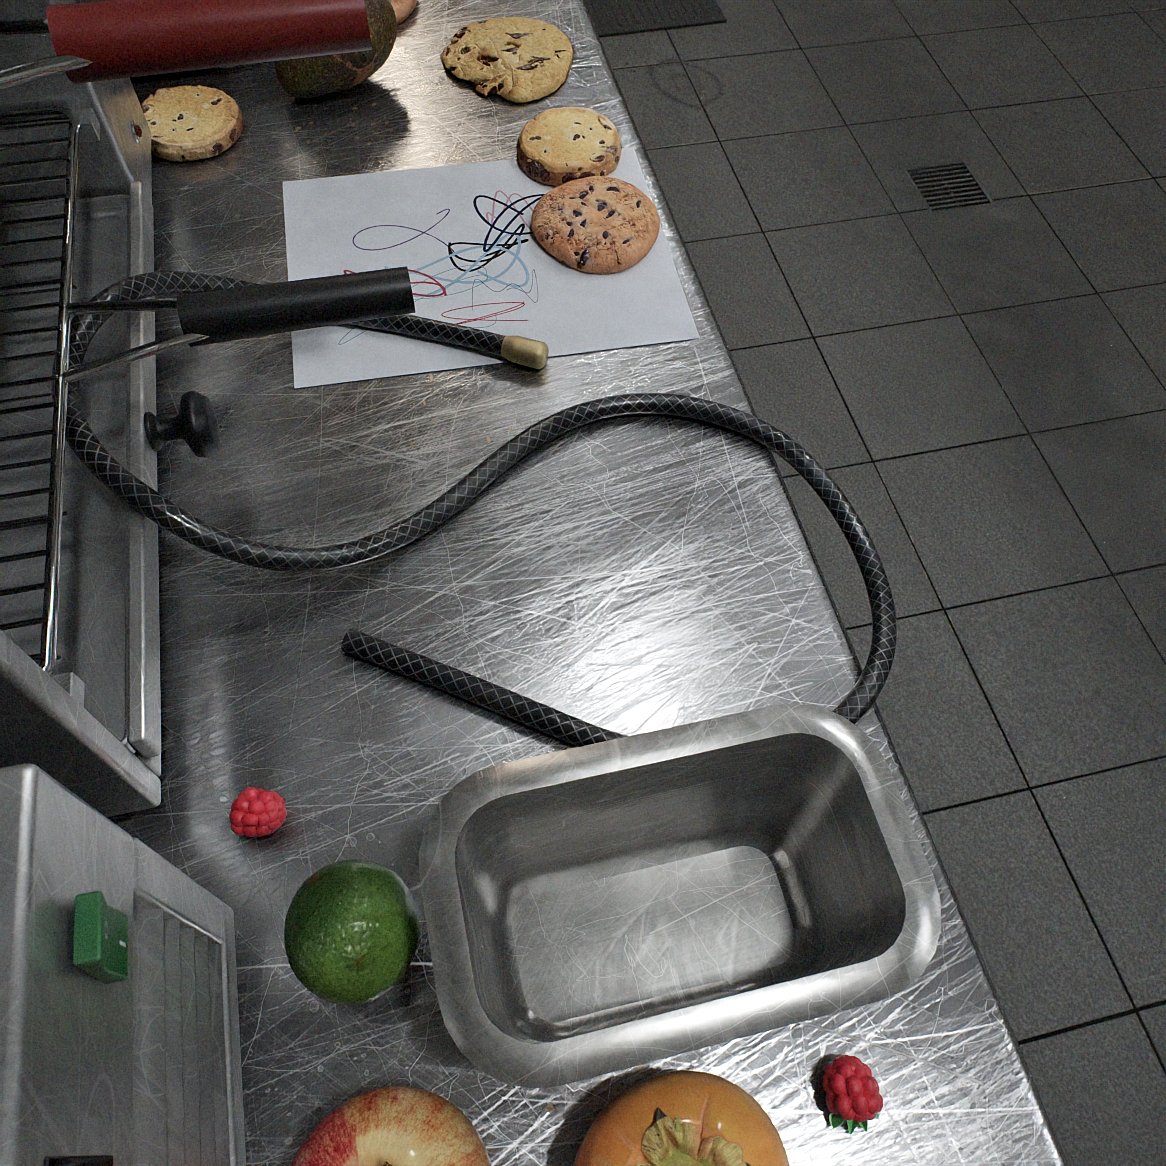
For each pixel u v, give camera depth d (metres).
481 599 0.503
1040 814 1.362
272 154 0.681
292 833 0.438
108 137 0.551
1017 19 2.398
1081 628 1.517
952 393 1.760
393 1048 0.395
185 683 0.474
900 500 1.633
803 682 0.485
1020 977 1.250
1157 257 1.966
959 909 0.433
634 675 0.484
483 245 0.639
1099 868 1.325
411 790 0.450
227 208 0.650
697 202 2.006
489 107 0.716
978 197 2.045
